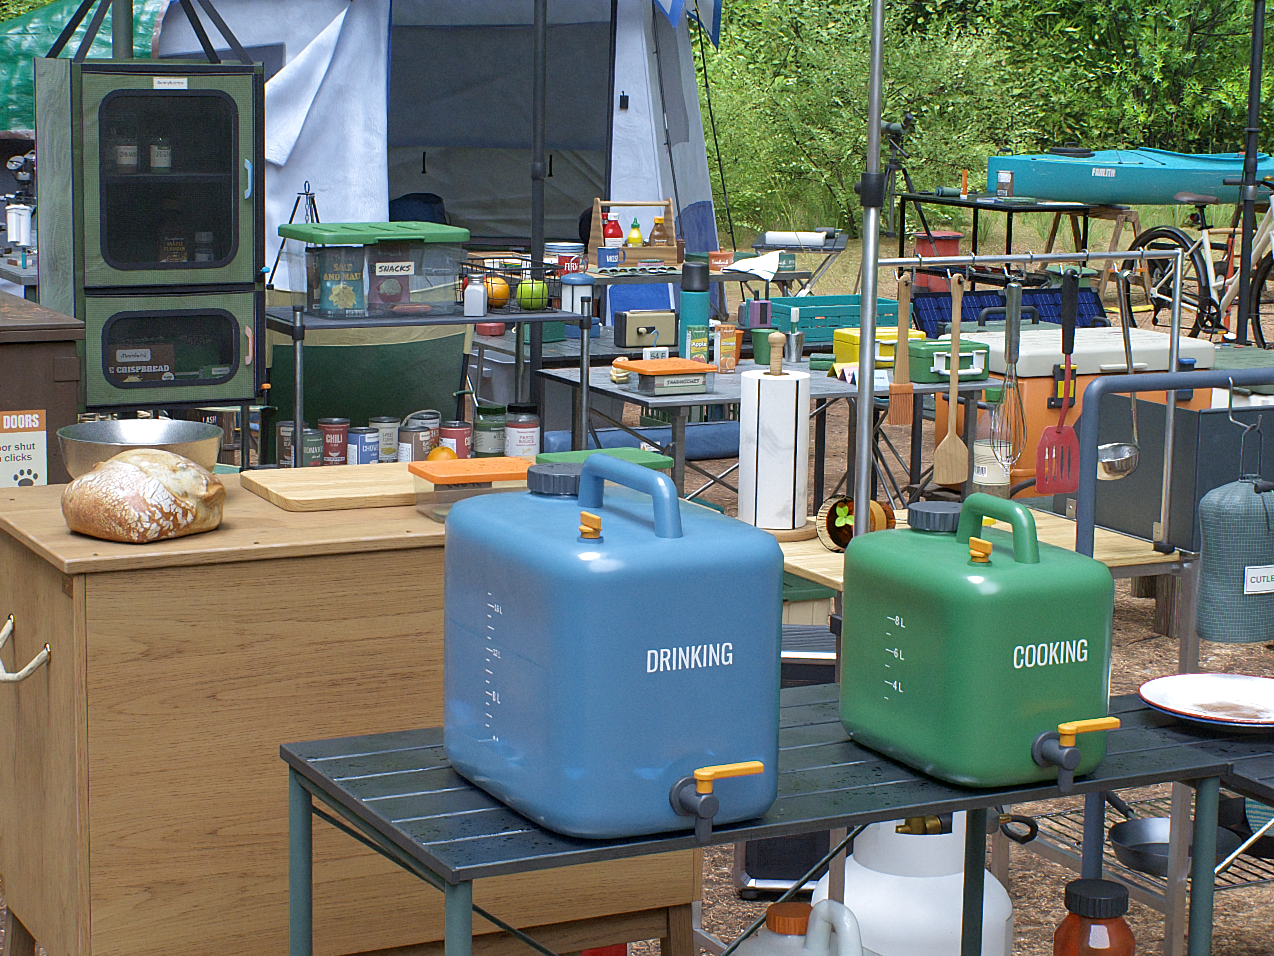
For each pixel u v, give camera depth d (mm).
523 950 3490
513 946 3482
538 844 2442
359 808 2569
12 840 3467
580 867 3493
